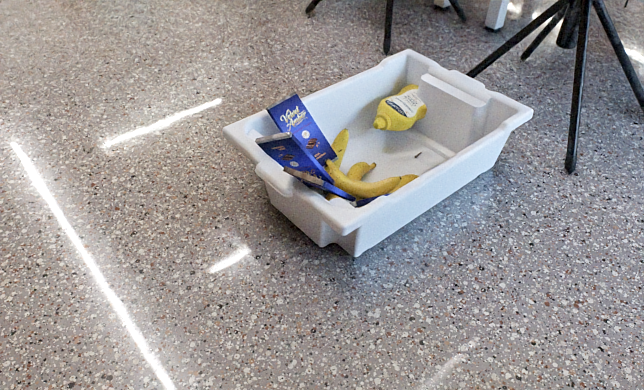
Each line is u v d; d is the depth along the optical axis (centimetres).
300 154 96.2
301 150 95.0
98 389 79.0
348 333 87.0
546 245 102.7
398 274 96.6
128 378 80.4
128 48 161.2
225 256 99.1
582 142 128.6
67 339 85.2
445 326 88.3
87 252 99.2
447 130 122.6
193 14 180.8
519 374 82.0
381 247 101.5
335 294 92.9
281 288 93.7
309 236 102.5
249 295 92.4
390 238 103.3
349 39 168.5
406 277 96.1
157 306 90.3
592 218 108.6
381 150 124.2
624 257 100.7
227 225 105.2
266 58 157.9
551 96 144.5
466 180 114.2
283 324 88.1
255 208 109.0
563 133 131.3
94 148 123.3
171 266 97.0
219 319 88.6
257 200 110.9
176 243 101.3
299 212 99.9
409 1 192.7
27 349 83.7
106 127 129.7
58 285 93.3
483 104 114.3
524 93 145.4
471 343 86.0
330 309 90.5
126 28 171.6
